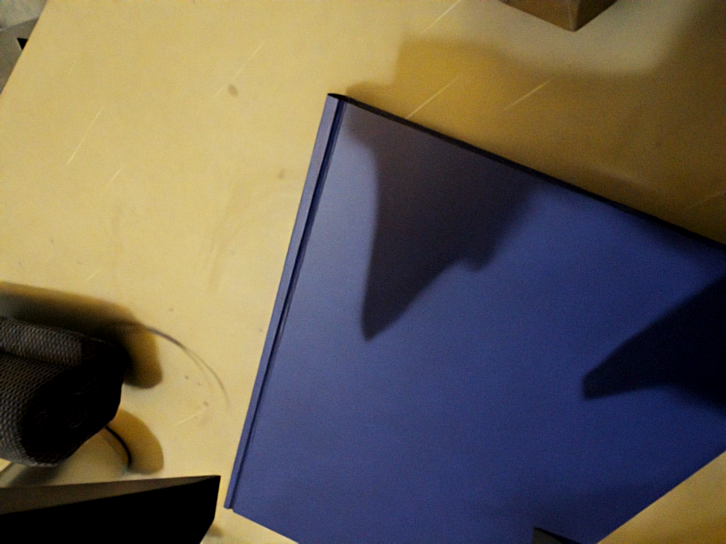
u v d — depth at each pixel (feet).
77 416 0.533
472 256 0.340
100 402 0.578
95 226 0.513
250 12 0.346
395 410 0.450
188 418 0.660
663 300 0.316
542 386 0.383
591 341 0.348
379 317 0.396
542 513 0.465
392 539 0.571
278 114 0.382
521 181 0.302
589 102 0.313
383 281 0.375
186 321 0.552
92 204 0.497
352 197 0.344
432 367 0.408
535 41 0.303
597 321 0.338
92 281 0.564
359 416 0.470
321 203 0.354
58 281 0.583
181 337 0.570
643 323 0.329
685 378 0.341
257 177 0.419
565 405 0.387
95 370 0.554
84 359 0.530
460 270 0.349
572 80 0.309
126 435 0.738
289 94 0.370
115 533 0.175
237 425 0.634
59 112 0.446
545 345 0.362
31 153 0.484
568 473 0.426
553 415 0.396
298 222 0.369
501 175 0.304
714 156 0.308
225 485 0.730
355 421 0.476
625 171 0.328
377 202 0.340
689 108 0.298
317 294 0.402
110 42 0.392
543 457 0.425
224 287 0.504
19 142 0.480
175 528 0.221
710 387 0.339
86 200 0.496
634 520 0.507
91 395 0.558
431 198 0.326
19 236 0.559
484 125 0.340
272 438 0.534
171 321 0.560
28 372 0.503
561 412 0.392
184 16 0.362
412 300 0.376
